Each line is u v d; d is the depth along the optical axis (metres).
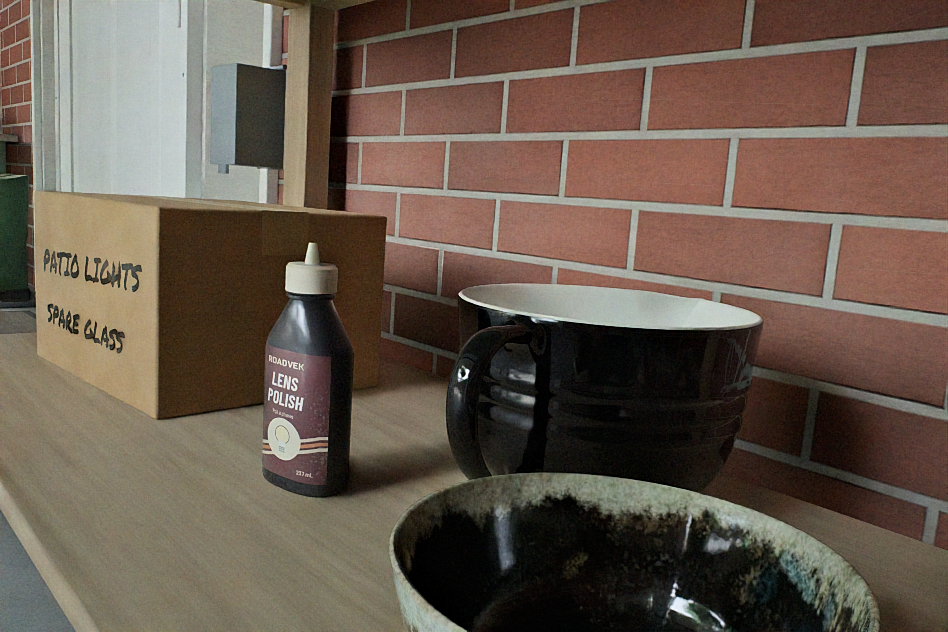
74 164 2.196
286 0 1.092
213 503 0.512
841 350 0.641
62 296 0.810
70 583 0.401
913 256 0.596
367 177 1.145
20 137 2.768
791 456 0.678
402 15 1.063
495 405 0.496
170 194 1.644
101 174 2.000
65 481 0.531
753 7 0.683
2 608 0.739
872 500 0.628
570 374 0.461
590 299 0.647
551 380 0.466
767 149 0.680
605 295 0.646
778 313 0.680
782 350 0.679
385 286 1.125
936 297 0.586
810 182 0.653
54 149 2.554
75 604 0.386
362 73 1.142
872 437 0.626
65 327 0.810
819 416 0.657
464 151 0.981
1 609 0.737
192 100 1.557
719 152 0.715
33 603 0.751
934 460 0.592
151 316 0.667
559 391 0.465
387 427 0.703
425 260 1.051
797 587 0.325
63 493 0.511
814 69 0.646
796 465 0.675
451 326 1.017
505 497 0.370
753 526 0.352
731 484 0.617
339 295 0.790
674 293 0.759
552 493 0.380
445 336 1.027
